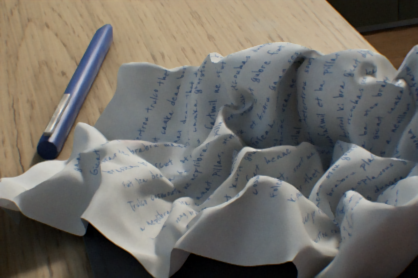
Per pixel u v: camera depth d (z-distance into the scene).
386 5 2.534
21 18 0.644
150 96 0.497
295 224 0.378
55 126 0.496
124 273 0.403
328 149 0.468
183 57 0.580
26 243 0.432
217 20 0.622
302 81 0.455
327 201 0.416
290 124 0.469
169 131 0.497
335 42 0.584
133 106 0.498
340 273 0.369
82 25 0.628
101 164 0.428
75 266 0.415
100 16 0.639
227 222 0.391
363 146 0.446
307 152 0.443
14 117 0.530
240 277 0.396
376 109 0.447
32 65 0.583
